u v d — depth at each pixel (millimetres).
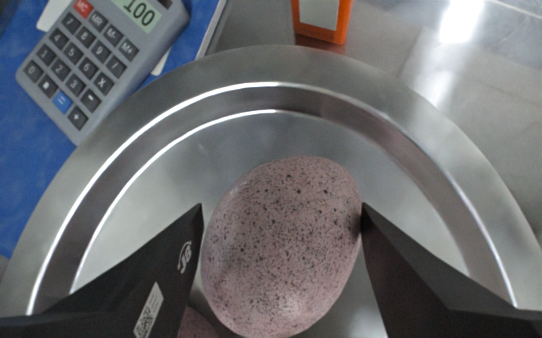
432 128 153
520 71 275
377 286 108
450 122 154
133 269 84
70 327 58
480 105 271
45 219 160
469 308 71
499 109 269
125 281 79
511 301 134
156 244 95
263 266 101
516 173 257
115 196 172
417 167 157
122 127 167
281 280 101
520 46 280
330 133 171
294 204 108
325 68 165
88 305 71
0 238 266
